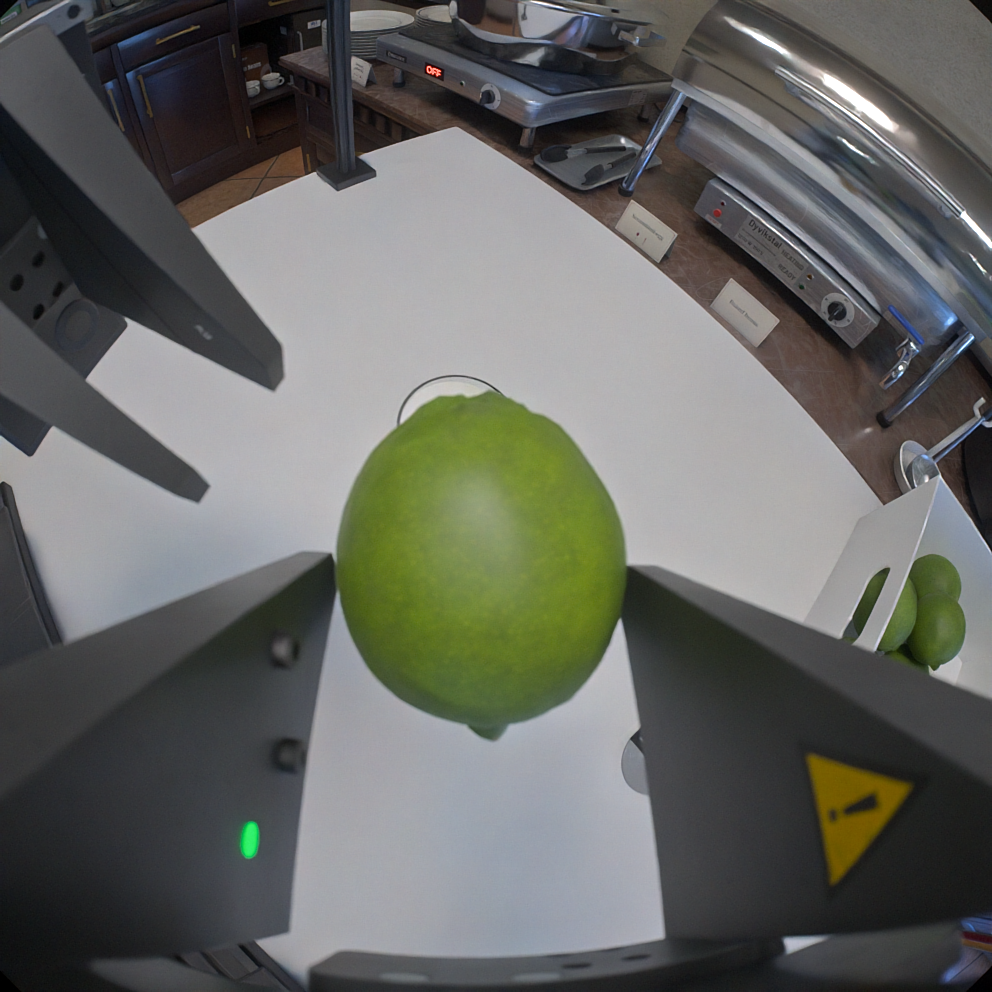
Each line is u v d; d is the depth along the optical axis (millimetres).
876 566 347
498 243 527
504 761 327
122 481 363
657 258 661
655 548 407
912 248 450
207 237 485
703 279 667
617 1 545
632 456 438
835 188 486
